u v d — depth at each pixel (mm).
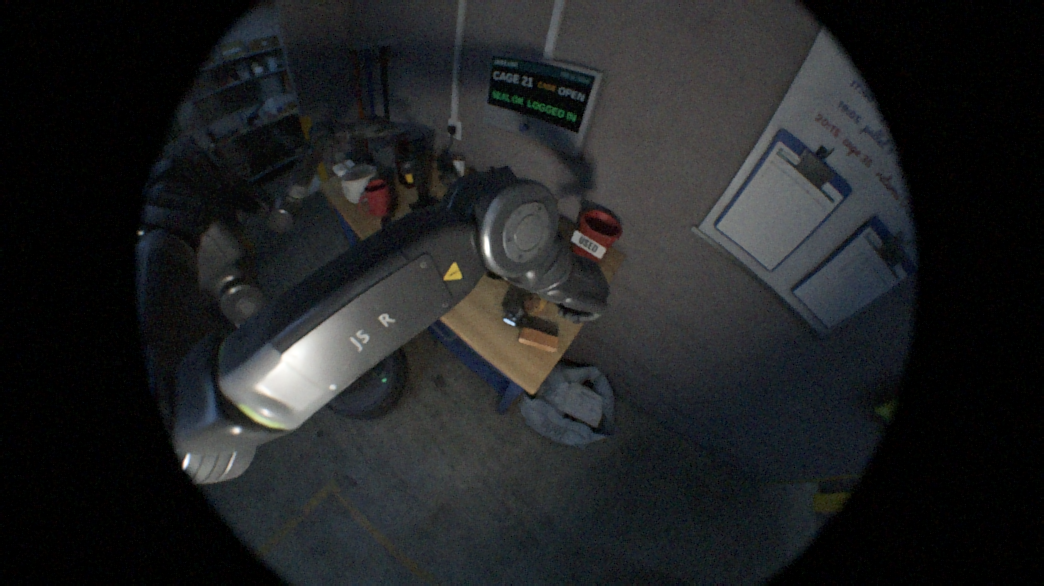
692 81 353
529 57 490
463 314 535
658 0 263
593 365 1316
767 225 401
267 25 990
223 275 273
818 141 232
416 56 706
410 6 536
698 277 640
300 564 366
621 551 724
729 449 975
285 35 502
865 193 195
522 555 699
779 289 457
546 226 161
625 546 743
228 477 58
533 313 541
